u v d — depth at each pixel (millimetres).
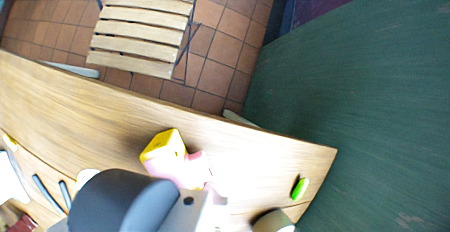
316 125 338
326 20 341
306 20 756
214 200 76
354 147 205
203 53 814
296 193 171
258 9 854
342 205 176
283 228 134
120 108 102
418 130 72
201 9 754
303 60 454
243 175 149
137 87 737
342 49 278
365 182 150
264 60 802
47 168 74
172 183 52
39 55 401
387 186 102
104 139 100
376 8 147
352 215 142
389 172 109
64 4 402
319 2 625
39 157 68
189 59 798
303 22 789
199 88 845
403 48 101
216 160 136
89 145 95
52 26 404
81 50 562
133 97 104
